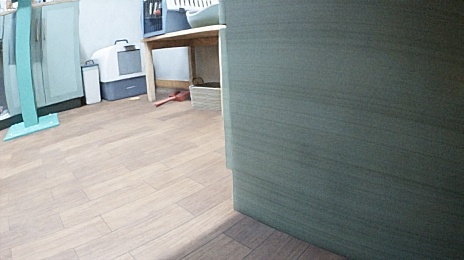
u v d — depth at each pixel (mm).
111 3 1912
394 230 256
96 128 1052
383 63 234
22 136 978
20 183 535
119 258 341
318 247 357
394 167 249
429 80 195
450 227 187
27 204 444
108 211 468
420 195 224
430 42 182
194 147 805
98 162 703
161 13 1228
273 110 363
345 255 321
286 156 366
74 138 926
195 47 1750
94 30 1868
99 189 552
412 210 234
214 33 1237
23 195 479
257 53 357
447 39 163
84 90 1604
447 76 176
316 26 281
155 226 432
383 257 271
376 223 277
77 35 1408
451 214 187
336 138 302
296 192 367
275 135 371
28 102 1079
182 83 1935
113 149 804
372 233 283
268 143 384
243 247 378
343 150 298
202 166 674
